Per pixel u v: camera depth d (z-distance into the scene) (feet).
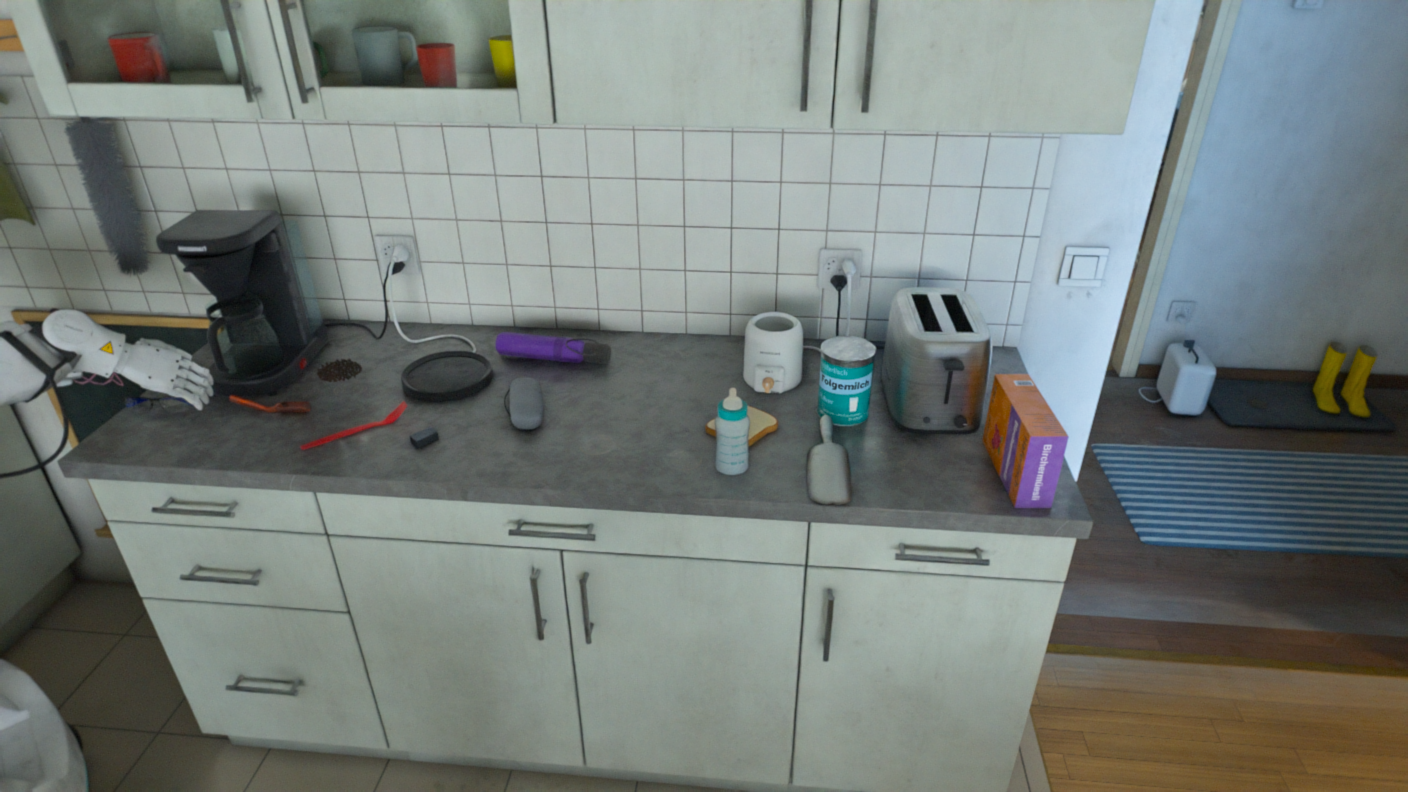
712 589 5.350
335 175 6.219
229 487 5.337
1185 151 10.452
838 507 4.771
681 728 6.042
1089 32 4.241
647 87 4.592
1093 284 6.045
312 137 6.092
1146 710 7.260
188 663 6.241
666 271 6.330
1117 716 7.211
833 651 5.512
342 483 5.054
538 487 4.936
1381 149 10.247
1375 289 11.095
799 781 6.201
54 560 8.129
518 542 5.320
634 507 4.919
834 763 6.062
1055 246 5.963
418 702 6.195
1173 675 7.573
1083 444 6.732
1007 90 4.414
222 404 5.741
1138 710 7.261
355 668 6.078
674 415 5.582
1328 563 8.778
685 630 5.554
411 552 5.456
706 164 5.900
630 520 5.139
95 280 6.878
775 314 5.874
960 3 4.235
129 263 6.374
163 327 7.031
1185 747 6.951
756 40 4.418
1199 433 10.818
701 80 4.545
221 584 5.785
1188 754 6.896
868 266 6.149
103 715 7.298
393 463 5.149
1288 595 8.396
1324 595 8.392
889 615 5.308
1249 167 10.503
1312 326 11.429
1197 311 11.488
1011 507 4.748
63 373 4.737
